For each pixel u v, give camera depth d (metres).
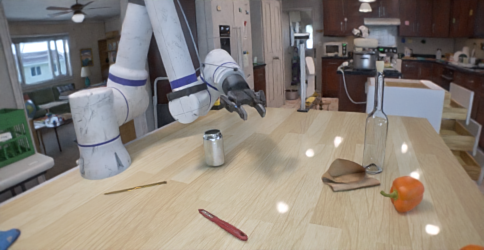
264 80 4.149
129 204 0.668
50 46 5.561
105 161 0.820
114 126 0.850
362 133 1.081
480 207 0.520
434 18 4.473
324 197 0.653
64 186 0.766
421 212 0.539
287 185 0.728
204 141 0.849
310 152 0.934
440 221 0.498
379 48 5.378
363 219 0.549
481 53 3.594
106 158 0.823
